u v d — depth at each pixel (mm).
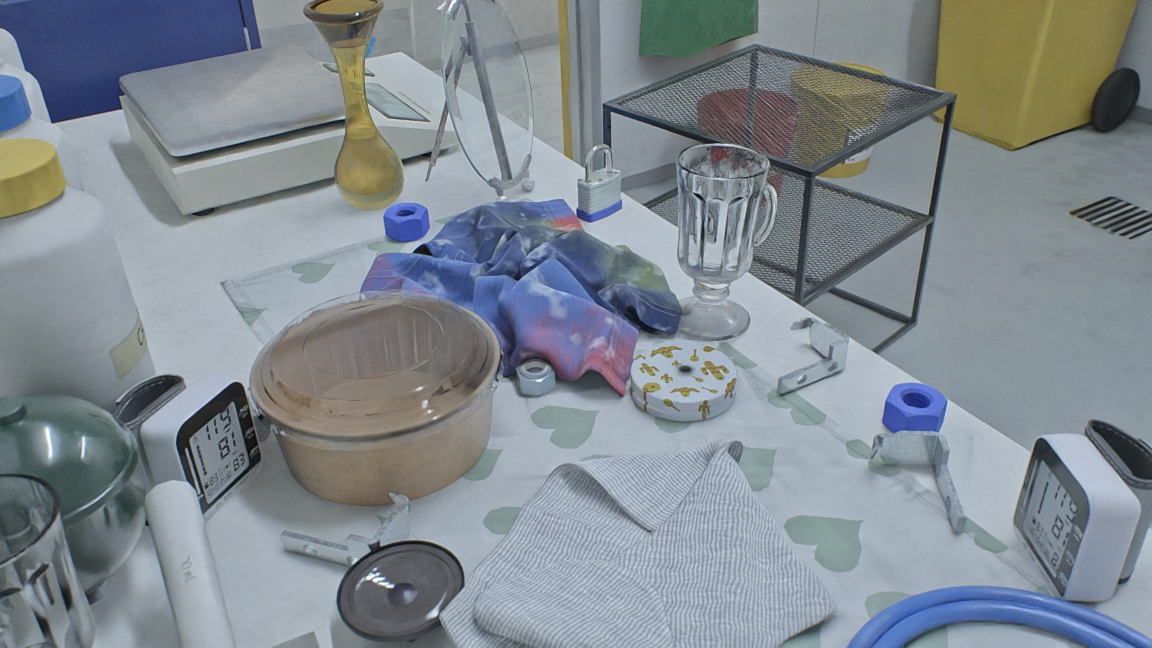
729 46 2974
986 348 2282
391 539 571
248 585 566
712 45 2848
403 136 1013
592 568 556
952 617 523
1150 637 519
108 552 517
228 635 470
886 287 2511
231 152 939
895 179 3021
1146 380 2166
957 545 575
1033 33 2945
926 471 628
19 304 547
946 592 533
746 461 639
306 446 592
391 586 542
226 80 1038
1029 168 3058
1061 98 3132
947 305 2435
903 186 2980
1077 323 2355
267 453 660
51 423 504
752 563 550
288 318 794
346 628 538
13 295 543
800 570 542
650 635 511
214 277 854
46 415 507
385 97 1079
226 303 819
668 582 549
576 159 2970
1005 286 2500
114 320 588
